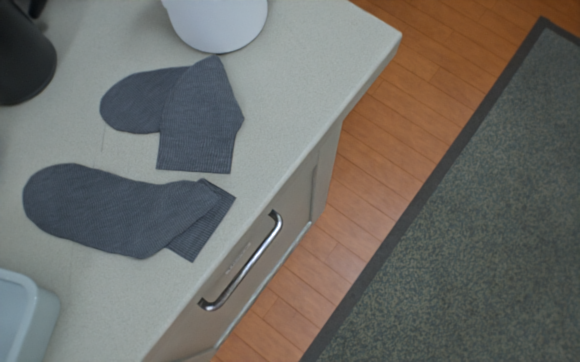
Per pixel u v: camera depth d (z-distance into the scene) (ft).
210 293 1.962
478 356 3.799
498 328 3.867
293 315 3.943
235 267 2.212
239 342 3.882
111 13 1.418
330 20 1.395
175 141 1.263
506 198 4.229
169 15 1.300
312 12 1.405
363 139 4.455
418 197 4.252
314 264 4.078
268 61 1.353
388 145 4.431
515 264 4.035
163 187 1.214
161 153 1.251
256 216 1.211
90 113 1.308
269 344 3.872
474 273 4.018
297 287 4.017
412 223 4.169
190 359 2.627
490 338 3.843
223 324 3.089
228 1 1.170
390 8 4.936
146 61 1.360
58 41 1.389
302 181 2.181
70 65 1.361
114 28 1.400
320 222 4.199
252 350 3.860
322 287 4.013
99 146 1.275
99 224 1.191
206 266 1.164
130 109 1.296
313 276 4.045
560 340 3.823
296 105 1.305
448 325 3.883
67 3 1.435
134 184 1.225
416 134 4.462
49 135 1.289
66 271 1.166
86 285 1.154
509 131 4.442
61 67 1.359
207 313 2.332
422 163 4.366
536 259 4.045
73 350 1.104
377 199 4.260
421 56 4.740
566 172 4.299
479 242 4.103
